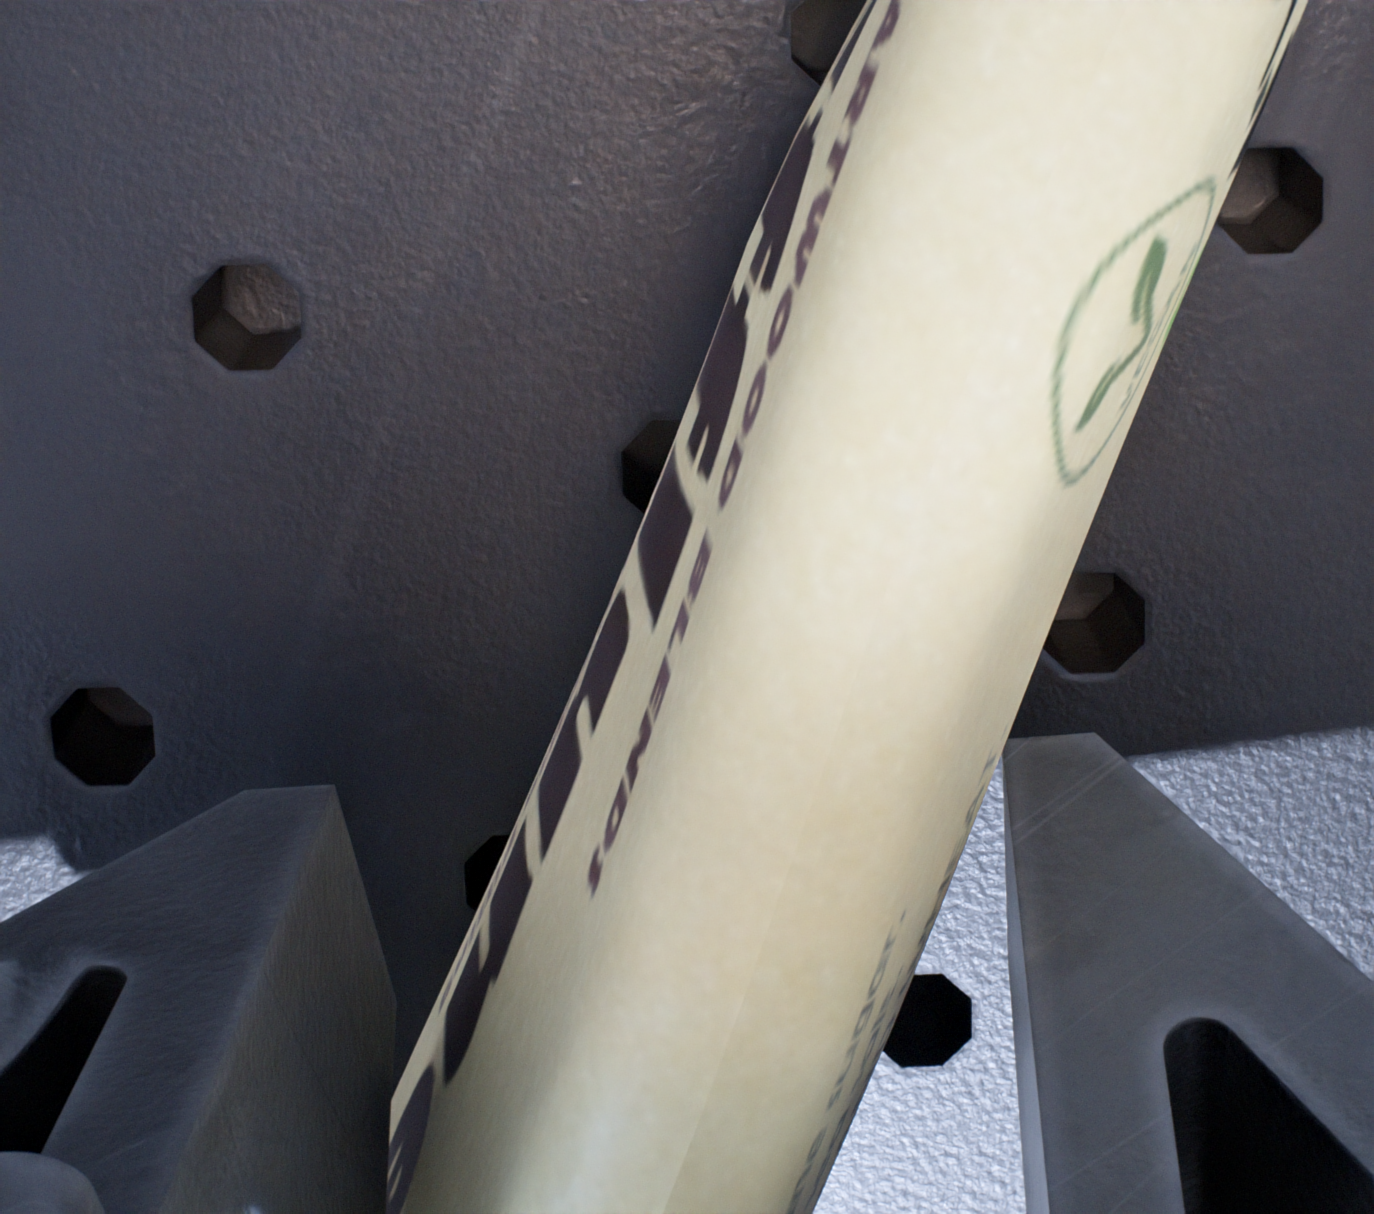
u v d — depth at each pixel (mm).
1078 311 108
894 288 108
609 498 168
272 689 171
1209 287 166
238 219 163
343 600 169
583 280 165
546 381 166
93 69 161
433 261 164
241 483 167
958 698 112
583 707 134
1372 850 175
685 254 165
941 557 109
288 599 169
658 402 167
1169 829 124
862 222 109
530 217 164
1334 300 166
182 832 126
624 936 114
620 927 115
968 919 175
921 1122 178
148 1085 103
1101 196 106
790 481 110
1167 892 121
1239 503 169
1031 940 120
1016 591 113
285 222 164
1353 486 169
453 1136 130
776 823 111
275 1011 114
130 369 166
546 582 169
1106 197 106
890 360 108
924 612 109
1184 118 106
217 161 163
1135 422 168
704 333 166
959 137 106
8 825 172
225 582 169
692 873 112
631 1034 113
